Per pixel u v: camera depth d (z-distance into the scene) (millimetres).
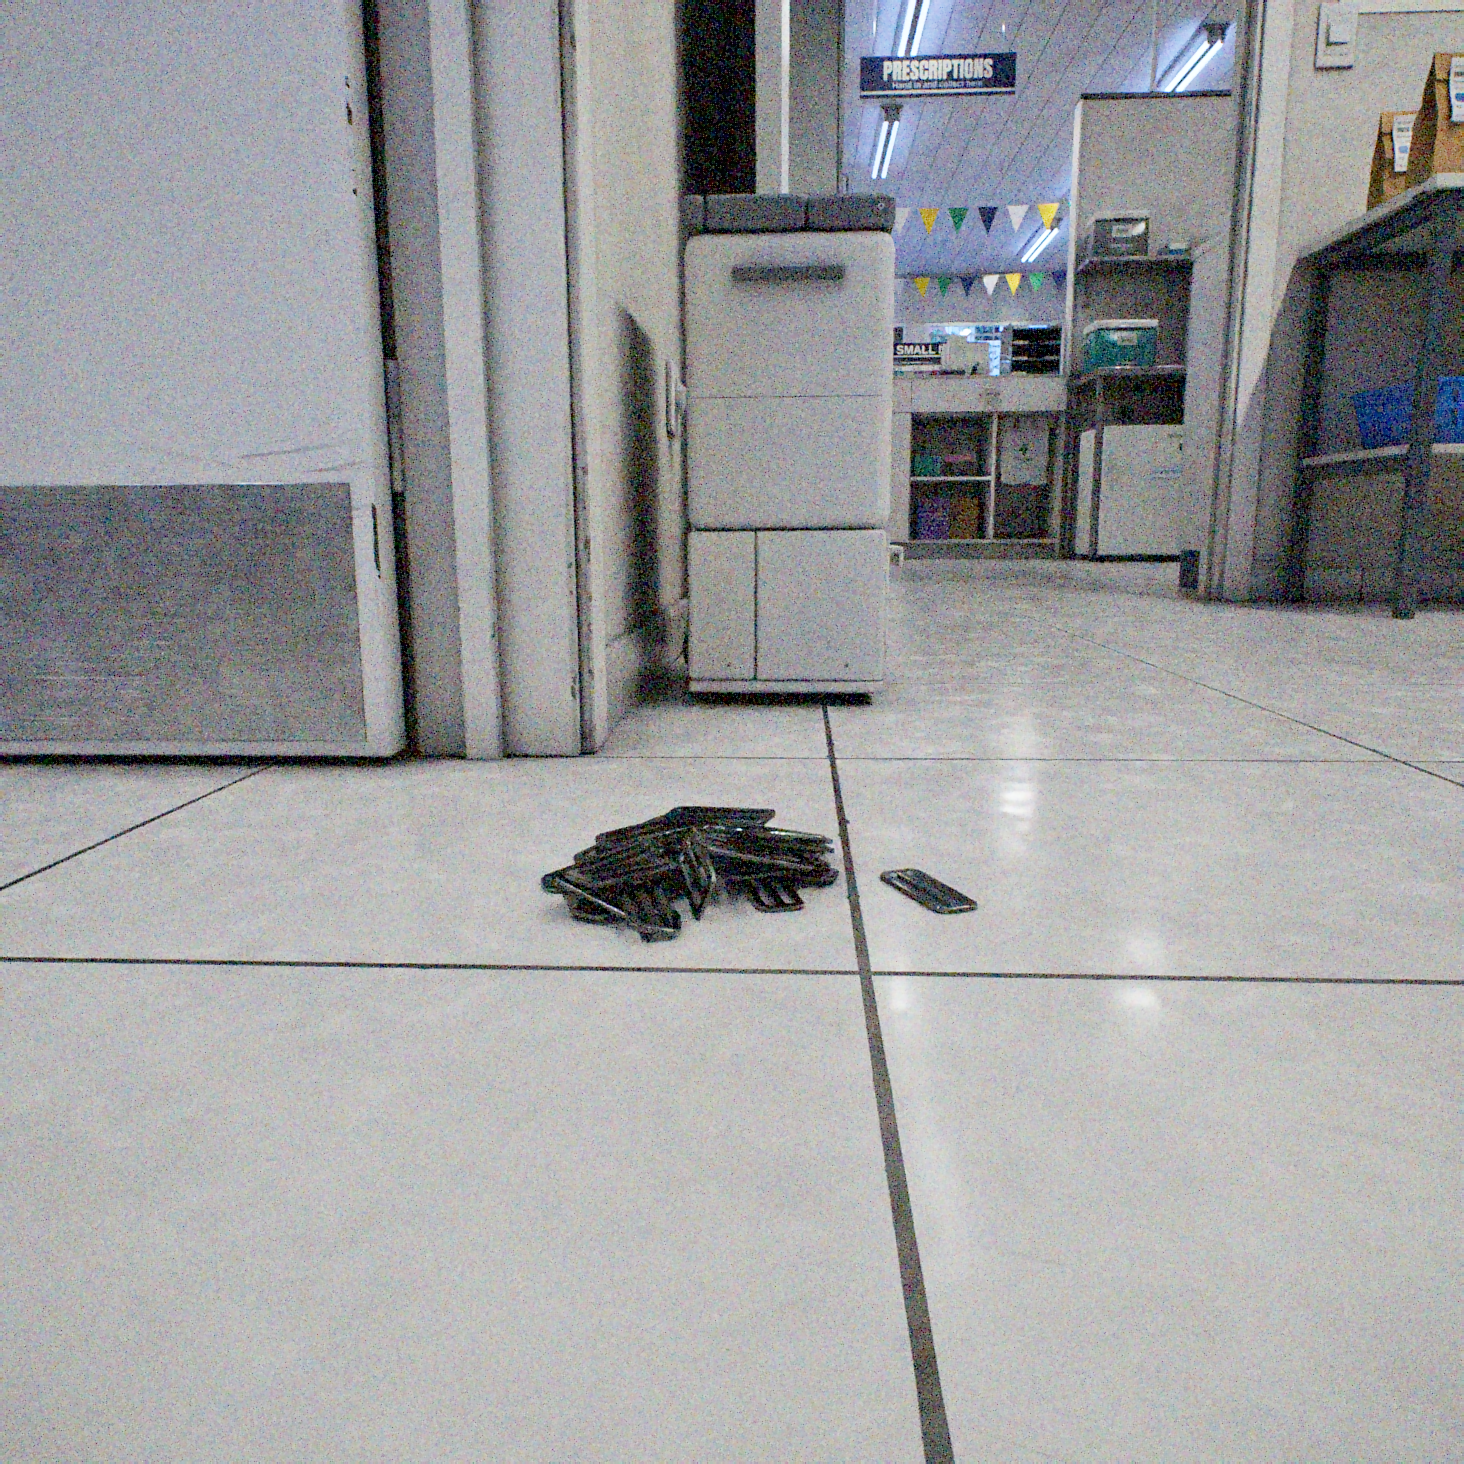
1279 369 2419
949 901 504
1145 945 457
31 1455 208
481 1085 345
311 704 798
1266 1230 272
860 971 432
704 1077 349
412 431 802
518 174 766
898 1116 326
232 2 718
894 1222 276
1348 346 2403
